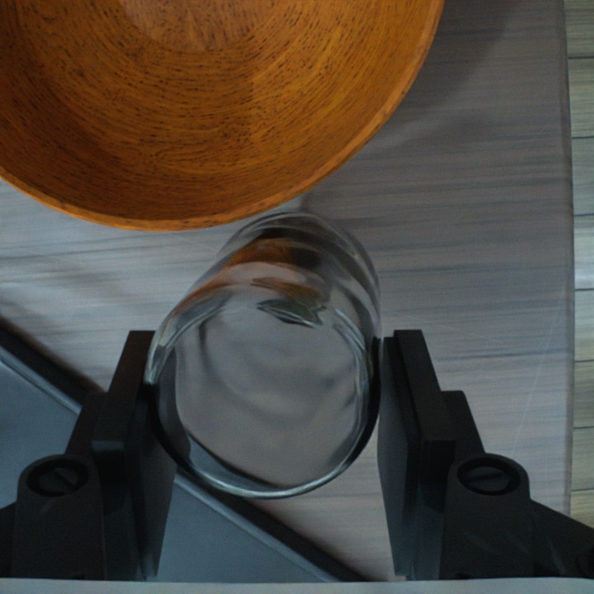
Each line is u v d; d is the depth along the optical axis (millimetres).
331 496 251
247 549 247
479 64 213
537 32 209
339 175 224
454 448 125
